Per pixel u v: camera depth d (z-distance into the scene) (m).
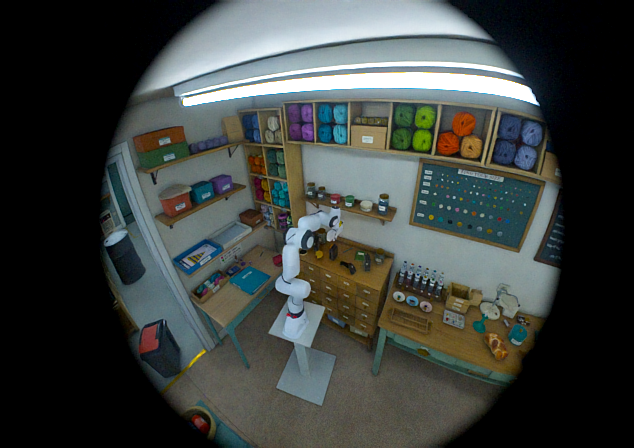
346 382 1.900
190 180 1.638
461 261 1.639
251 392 1.811
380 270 1.815
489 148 1.062
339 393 1.817
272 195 2.139
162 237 1.518
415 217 1.679
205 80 0.716
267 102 1.934
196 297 1.764
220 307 1.734
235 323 1.732
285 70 0.548
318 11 0.263
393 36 0.383
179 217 1.406
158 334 1.727
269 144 1.853
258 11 0.242
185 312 1.810
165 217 1.410
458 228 1.537
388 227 1.856
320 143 1.577
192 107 1.504
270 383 1.890
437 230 1.617
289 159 1.857
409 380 1.880
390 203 1.749
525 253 1.347
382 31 0.354
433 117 1.153
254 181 2.179
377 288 1.648
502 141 1.025
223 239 1.923
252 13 0.246
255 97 1.978
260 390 1.831
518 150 1.003
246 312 1.830
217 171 1.846
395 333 1.506
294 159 1.919
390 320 1.557
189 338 2.248
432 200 1.553
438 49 0.366
